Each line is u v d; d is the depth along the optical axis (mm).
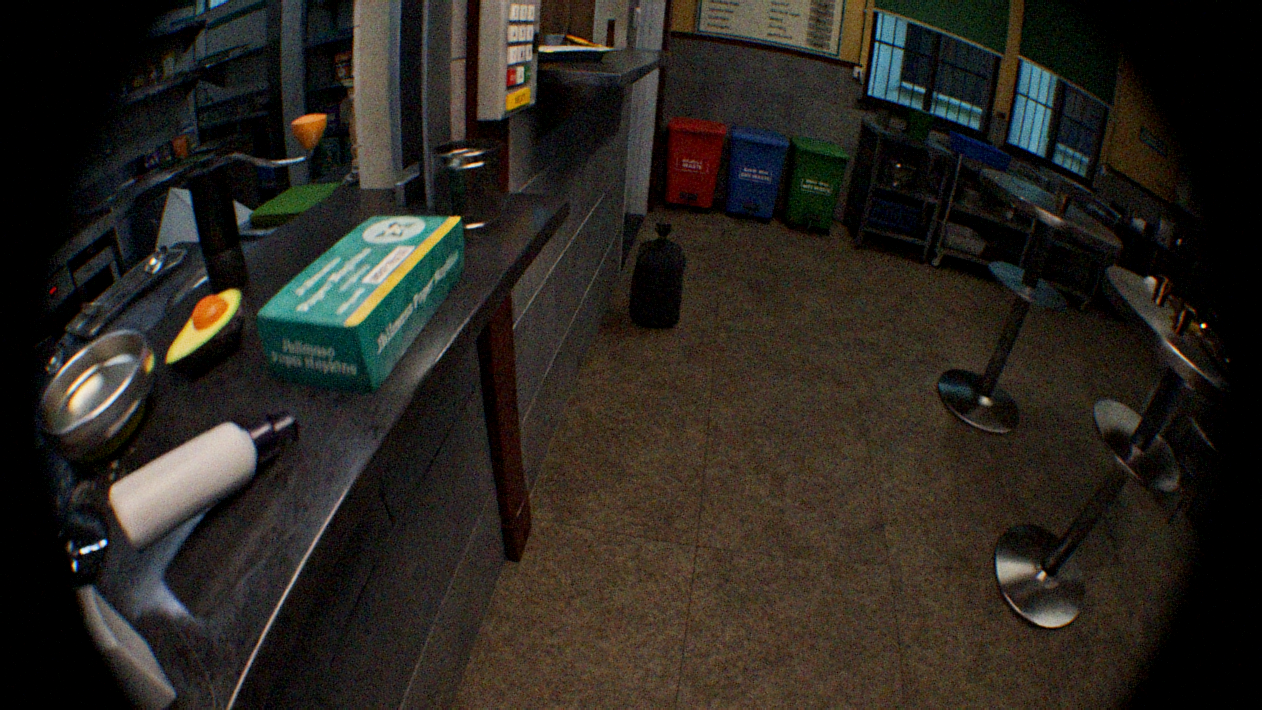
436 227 465
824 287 2919
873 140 3472
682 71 3442
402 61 560
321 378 360
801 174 3363
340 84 3310
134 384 277
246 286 490
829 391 2148
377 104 670
